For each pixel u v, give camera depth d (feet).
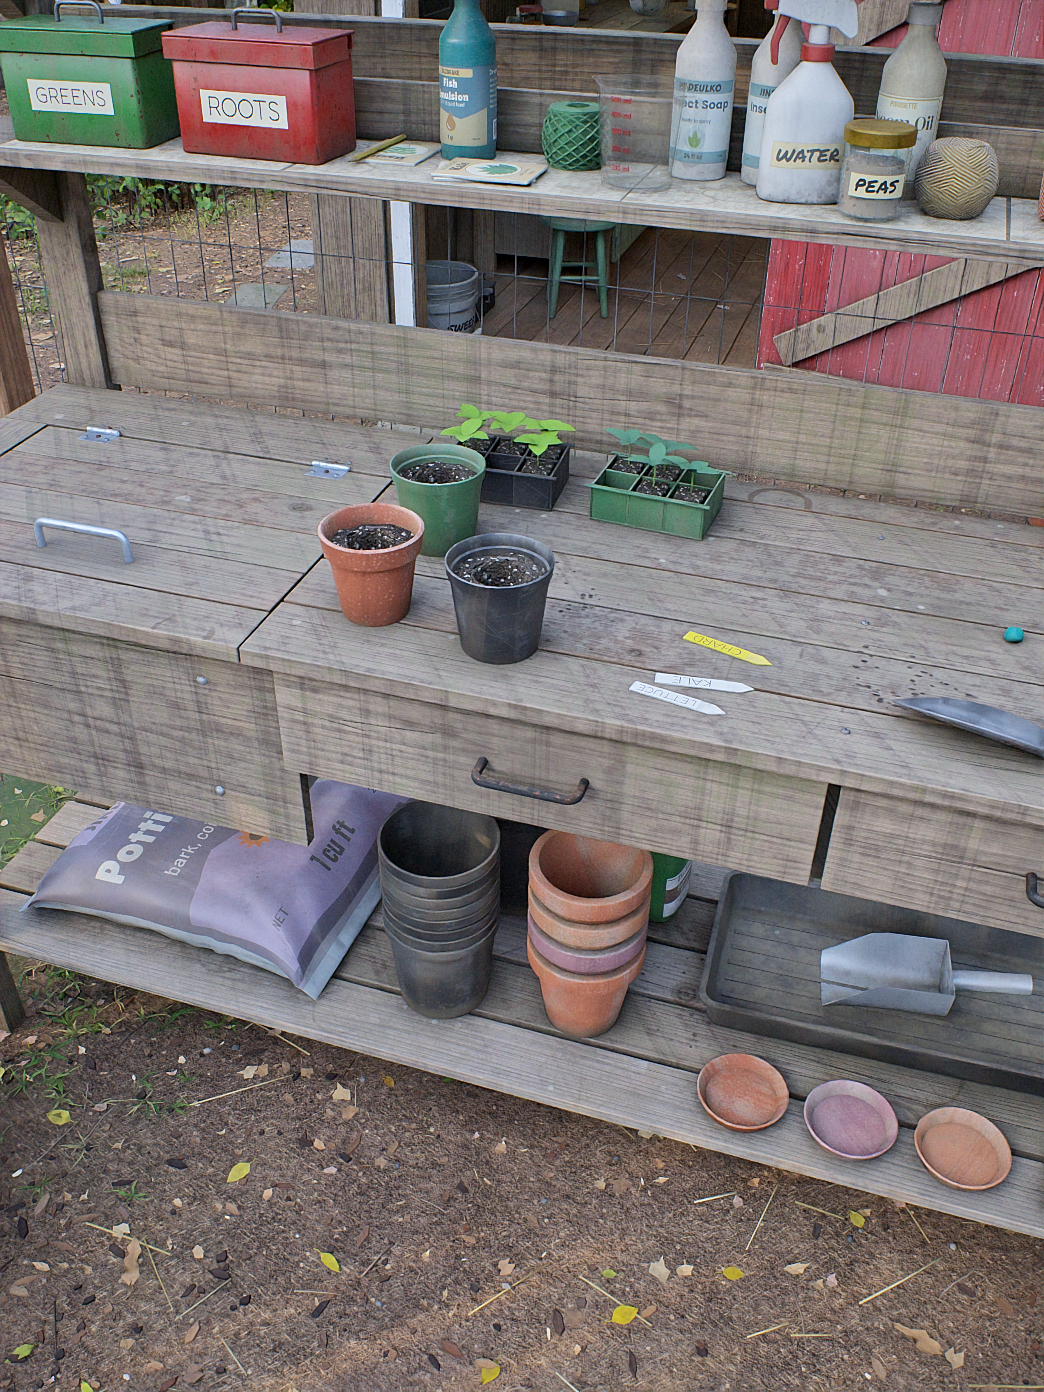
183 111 4.830
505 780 4.331
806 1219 5.645
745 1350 5.154
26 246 17.430
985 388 11.141
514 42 5.096
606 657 4.279
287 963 5.728
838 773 3.820
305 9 11.716
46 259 5.877
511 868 6.038
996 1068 5.301
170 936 5.966
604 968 5.259
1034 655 4.327
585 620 4.471
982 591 4.679
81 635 4.662
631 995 5.862
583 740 4.125
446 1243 5.531
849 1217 5.655
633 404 5.430
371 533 4.435
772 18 20.896
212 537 4.944
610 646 4.335
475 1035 5.660
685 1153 5.921
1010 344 10.842
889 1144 5.135
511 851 5.958
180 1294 5.317
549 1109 6.114
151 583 4.649
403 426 12.753
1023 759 3.850
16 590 4.591
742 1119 5.292
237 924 5.776
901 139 4.026
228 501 5.199
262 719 4.612
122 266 17.104
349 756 4.500
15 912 6.240
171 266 17.111
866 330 11.354
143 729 4.844
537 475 5.068
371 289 13.111
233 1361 5.088
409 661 4.246
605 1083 5.455
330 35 4.632
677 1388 5.024
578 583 4.684
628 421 5.481
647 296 16.290
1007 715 3.974
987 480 5.132
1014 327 10.754
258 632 4.382
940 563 4.847
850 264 11.189
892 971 5.934
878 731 3.958
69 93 4.915
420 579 4.691
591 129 4.649
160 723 4.795
